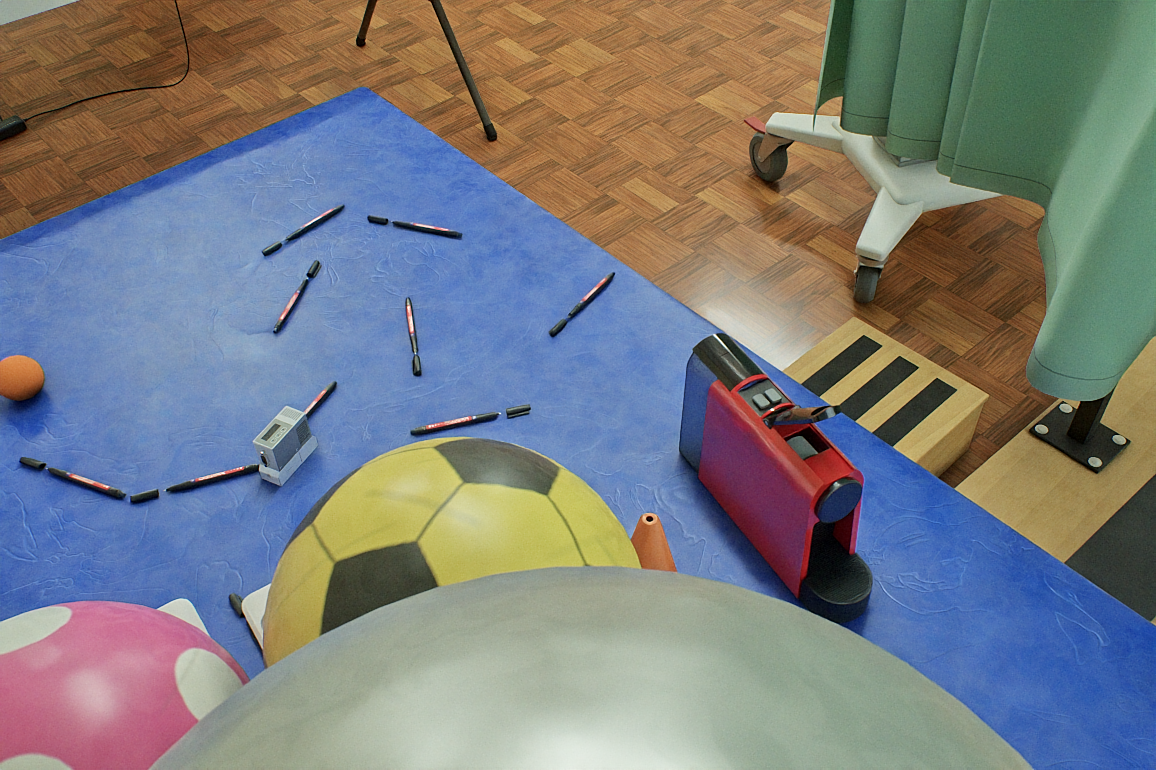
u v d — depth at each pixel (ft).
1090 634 4.337
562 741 1.265
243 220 6.302
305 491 4.911
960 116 5.712
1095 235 4.239
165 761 1.571
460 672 1.396
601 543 2.941
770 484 4.324
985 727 1.614
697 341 5.535
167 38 10.852
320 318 5.708
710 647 1.444
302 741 1.363
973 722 1.585
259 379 5.408
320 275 5.948
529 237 6.141
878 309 7.916
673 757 1.250
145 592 4.564
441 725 1.311
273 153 6.765
